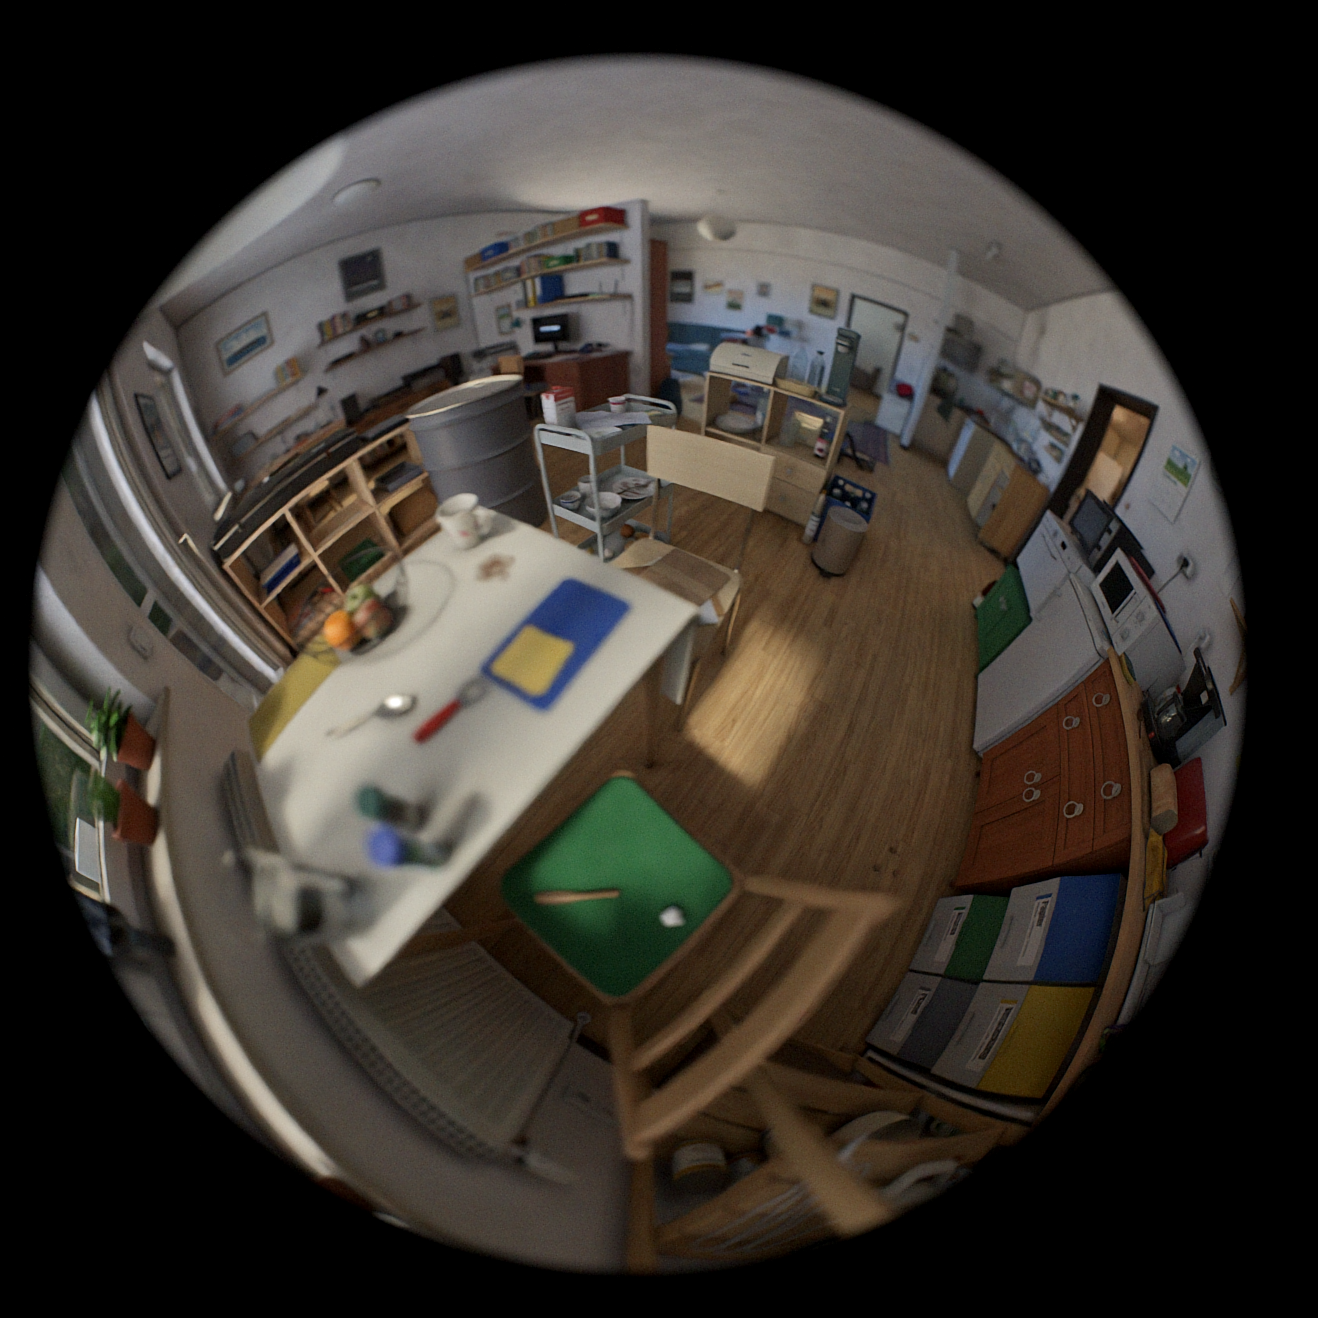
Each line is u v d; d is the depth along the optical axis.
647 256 1.599
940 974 0.543
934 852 0.926
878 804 1.064
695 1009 0.323
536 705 0.481
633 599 0.593
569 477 2.309
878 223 1.014
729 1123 0.258
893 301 2.236
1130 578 0.322
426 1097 0.151
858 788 1.106
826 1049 0.516
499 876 0.620
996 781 0.858
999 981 0.316
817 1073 0.359
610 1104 0.386
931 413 2.917
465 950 0.648
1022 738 0.794
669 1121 0.137
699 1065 0.212
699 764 1.191
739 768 1.177
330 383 1.991
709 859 0.627
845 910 0.295
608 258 1.511
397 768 0.427
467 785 0.420
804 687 1.349
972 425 2.137
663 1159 0.196
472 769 0.432
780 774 1.158
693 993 0.763
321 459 1.125
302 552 1.391
